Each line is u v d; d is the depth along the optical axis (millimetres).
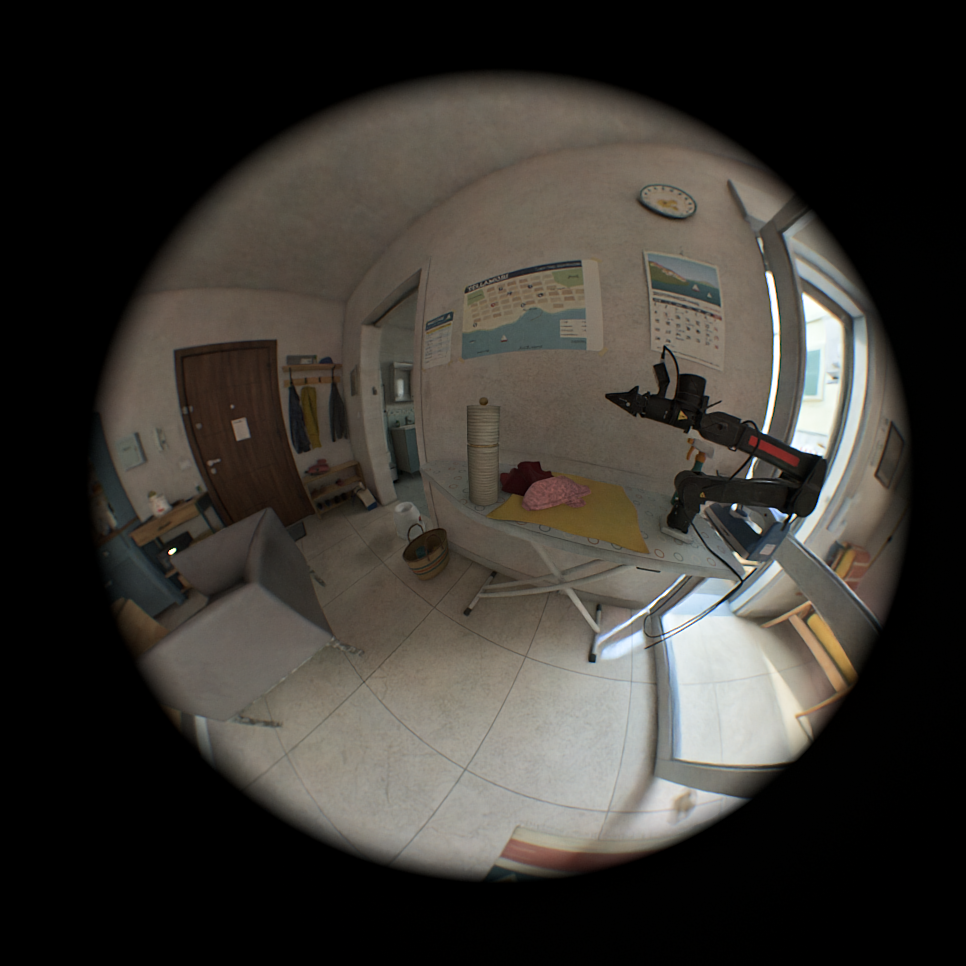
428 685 348
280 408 773
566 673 415
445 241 348
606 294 293
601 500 399
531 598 861
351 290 747
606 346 383
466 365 636
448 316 564
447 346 634
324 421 1300
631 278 220
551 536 285
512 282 394
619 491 446
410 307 1279
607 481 554
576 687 340
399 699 251
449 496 416
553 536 284
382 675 329
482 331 541
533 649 557
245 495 534
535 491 381
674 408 204
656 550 216
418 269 473
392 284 586
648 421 411
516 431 656
